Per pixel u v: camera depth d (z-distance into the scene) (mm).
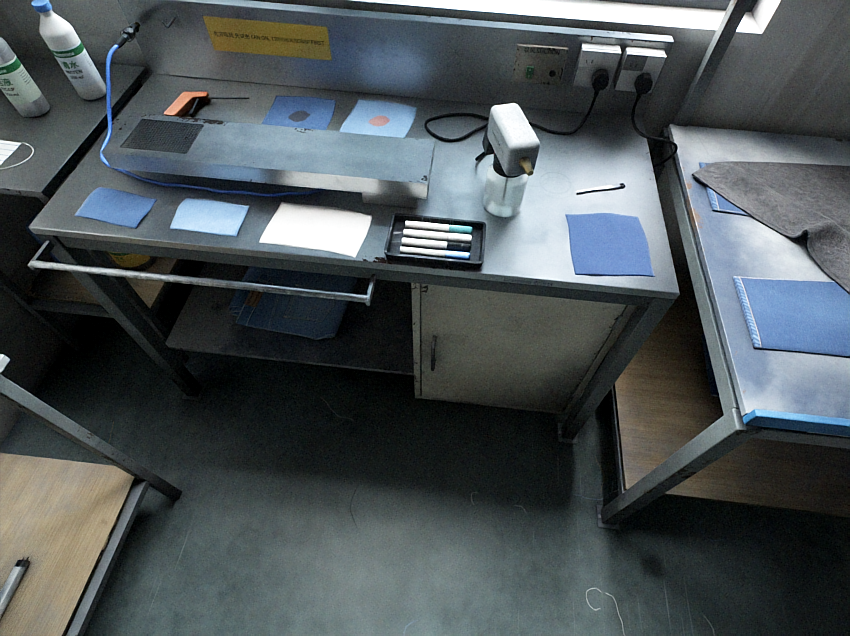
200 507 1445
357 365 1446
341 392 1666
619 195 1087
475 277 960
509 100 1255
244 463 1521
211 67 1268
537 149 882
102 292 1155
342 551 1389
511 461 1549
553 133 1208
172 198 1040
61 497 1242
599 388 1284
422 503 1469
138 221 992
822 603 1353
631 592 1353
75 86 1197
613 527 1444
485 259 969
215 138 1031
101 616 1286
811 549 1431
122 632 1268
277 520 1431
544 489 1503
